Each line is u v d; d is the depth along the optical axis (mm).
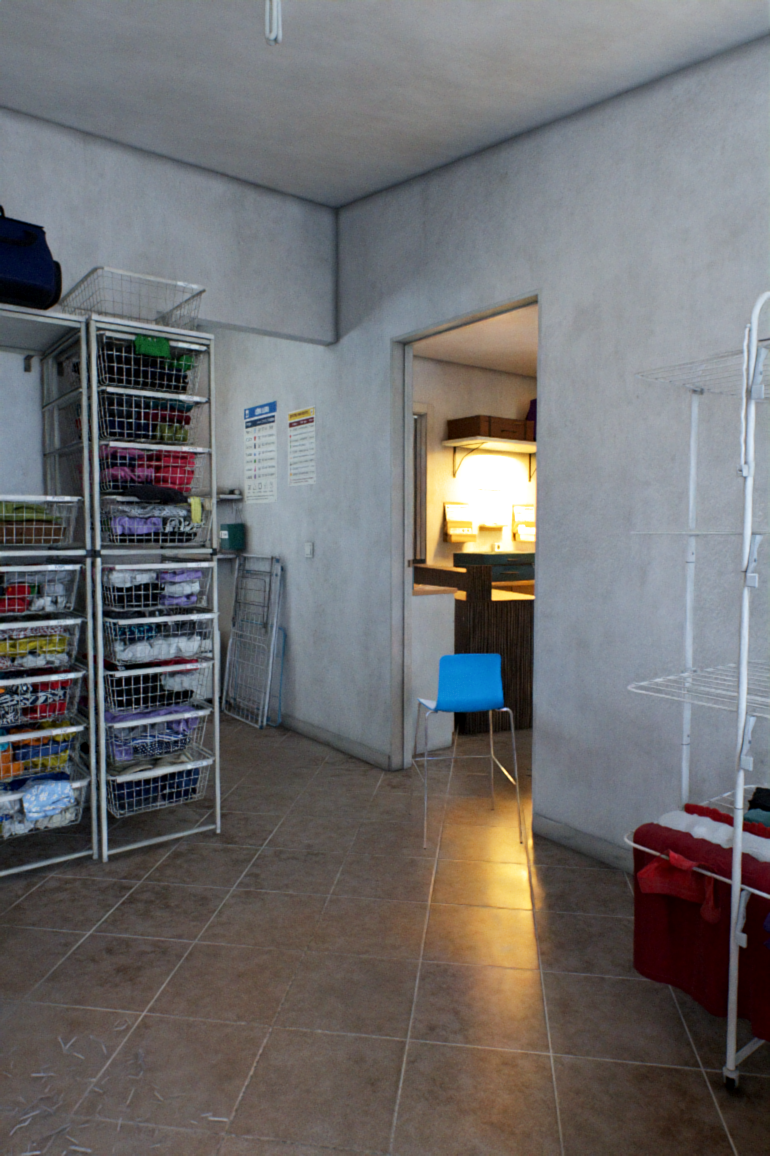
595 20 2071
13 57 2500
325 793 3301
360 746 3788
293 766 3680
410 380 3554
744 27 2056
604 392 2556
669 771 2409
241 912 2271
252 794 3288
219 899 2351
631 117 2435
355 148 3040
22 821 2506
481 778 3502
